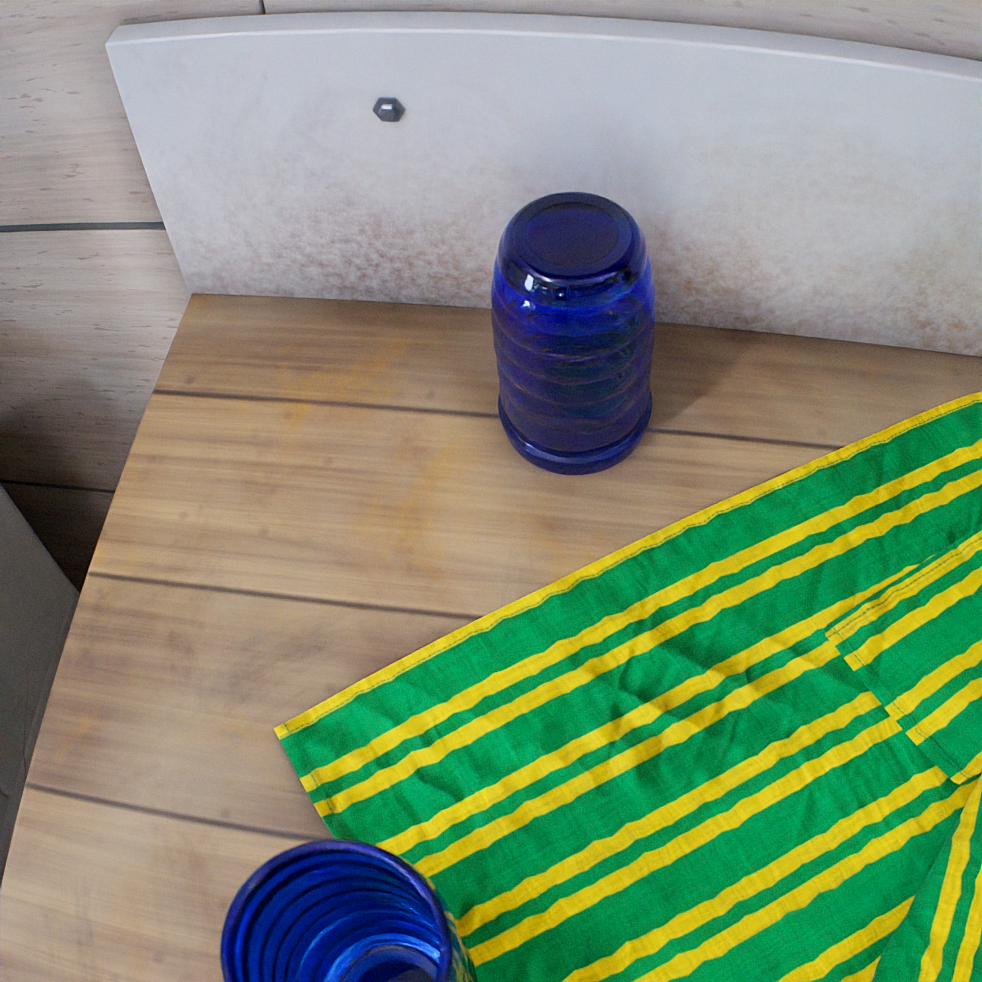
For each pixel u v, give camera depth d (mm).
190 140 576
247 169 593
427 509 607
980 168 536
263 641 569
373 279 663
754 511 604
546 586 582
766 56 499
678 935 493
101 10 519
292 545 597
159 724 545
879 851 511
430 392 646
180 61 528
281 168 591
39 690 882
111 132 598
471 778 531
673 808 524
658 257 624
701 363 656
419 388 648
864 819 519
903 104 511
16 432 887
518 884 506
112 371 801
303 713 548
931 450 623
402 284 665
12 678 835
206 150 582
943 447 625
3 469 943
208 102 552
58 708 549
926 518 601
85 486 951
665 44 501
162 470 622
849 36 504
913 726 541
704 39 500
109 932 490
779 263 616
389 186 598
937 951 472
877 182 556
